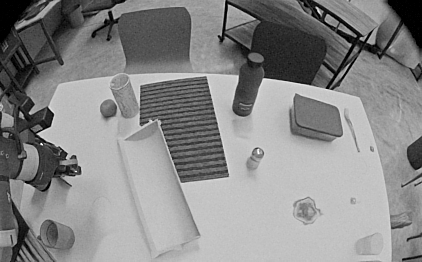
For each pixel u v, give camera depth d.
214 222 0.580
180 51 1.140
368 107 1.777
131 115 0.681
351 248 0.555
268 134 0.692
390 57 2.386
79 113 0.697
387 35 2.103
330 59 1.223
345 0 1.066
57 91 0.741
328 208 0.605
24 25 1.127
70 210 0.563
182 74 0.776
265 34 0.947
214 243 0.558
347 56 1.025
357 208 0.607
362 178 0.650
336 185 0.636
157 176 0.613
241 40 1.751
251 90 0.592
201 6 2.272
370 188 0.637
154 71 1.174
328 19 2.102
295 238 0.569
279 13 1.422
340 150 0.688
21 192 1.270
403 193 1.424
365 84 1.923
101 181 0.606
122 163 0.631
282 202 0.609
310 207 0.604
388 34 2.065
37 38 1.807
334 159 0.672
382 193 0.631
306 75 1.089
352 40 2.194
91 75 1.736
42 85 1.707
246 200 0.607
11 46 1.150
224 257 0.545
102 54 1.857
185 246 0.552
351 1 1.674
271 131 0.698
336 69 1.185
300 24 1.380
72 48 1.933
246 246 0.558
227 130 0.690
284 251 0.554
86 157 0.632
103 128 0.675
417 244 1.220
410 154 1.535
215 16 2.168
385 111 1.795
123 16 0.896
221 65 1.808
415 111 1.913
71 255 0.511
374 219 0.592
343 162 0.670
